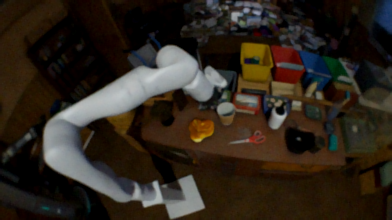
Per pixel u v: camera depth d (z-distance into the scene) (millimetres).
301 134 648
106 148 1817
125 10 2561
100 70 2215
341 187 929
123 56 2192
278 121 686
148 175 1509
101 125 2098
